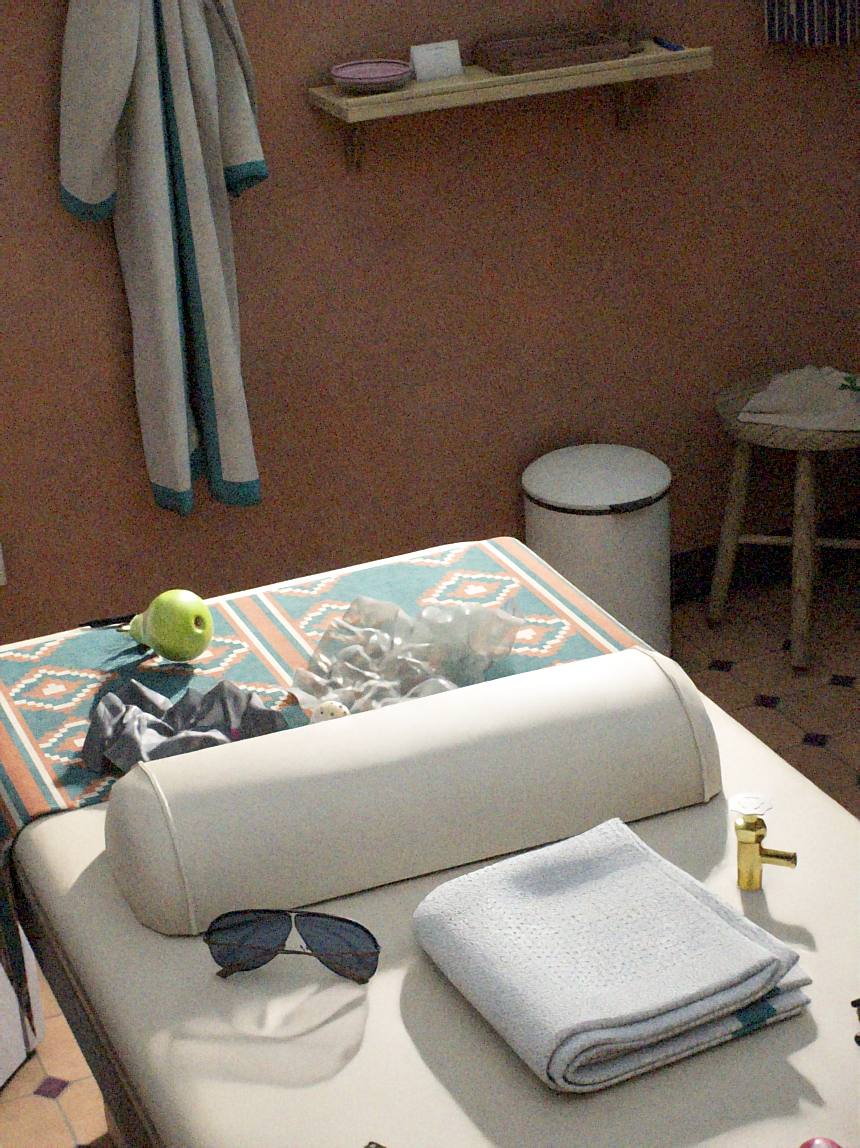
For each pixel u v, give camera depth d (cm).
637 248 367.7
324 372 352.6
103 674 226.7
